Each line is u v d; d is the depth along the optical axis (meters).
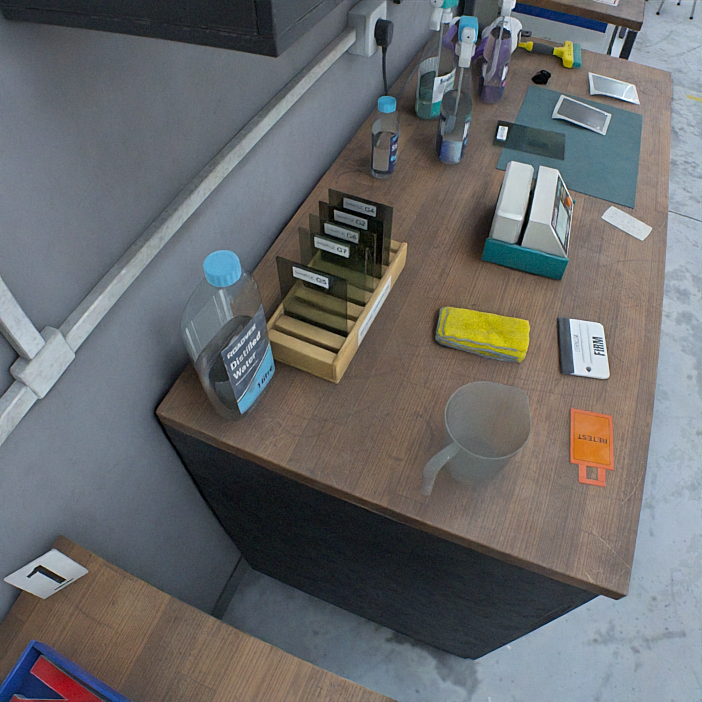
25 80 0.406
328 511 0.779
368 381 0.784
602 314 0.863
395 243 0.882
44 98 0.431
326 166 1.094
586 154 1.118
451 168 1.076
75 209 0.512
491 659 1.330
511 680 1.299
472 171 1.072
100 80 0.482
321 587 1.269
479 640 1.090
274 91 0.798
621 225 0.989
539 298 0.880
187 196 0.662
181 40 0.331
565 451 0.722
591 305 0.873
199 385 0.775
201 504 1.044
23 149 0.430
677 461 1.656
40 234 0.480
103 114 0.502
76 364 0.586
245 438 0.728
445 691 1.285
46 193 0.471
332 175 1.056
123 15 0.330
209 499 1.017
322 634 1.364
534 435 0.736
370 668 1.317
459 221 0.984
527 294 0.884
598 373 0.789
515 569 0.676
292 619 1.385
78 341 0.553
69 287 0.539
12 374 0.493
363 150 1.106
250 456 0.727
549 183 0.890
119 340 0.649
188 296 0.769
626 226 0.987
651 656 1.323
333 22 0.896
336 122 1.065
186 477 0.945
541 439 0.733
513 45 1.325
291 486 0.756
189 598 1.132
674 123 2.825
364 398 0.767
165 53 0.551
